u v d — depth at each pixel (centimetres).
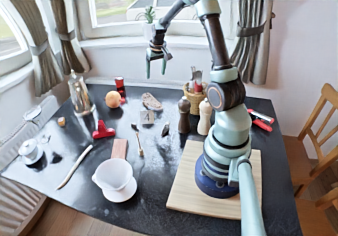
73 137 81.0
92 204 55.3
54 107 122.3
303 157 100.3
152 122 87.0
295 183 92.1
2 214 85.0
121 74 136.6
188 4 43.5
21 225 94.3
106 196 54.0
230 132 43.5
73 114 95.1
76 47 120.4
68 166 67.6
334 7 77.6
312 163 145.0
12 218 89.7
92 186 61.0
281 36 93.6
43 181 60.8
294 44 93.8
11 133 89.9
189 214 53.0
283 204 51.5
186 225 50.1
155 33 65.5
